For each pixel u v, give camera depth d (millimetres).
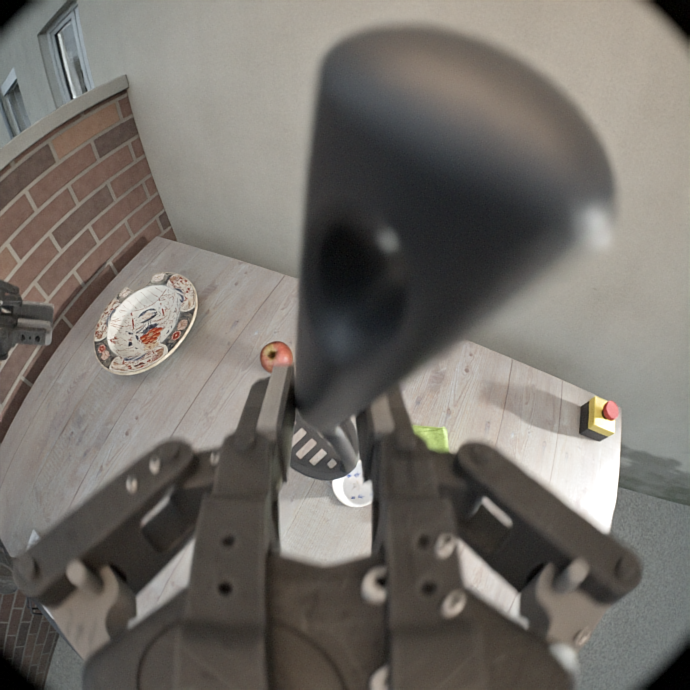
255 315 668
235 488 59
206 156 675
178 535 63
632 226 365
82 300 730
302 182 648
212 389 571
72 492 425
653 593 637
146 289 649
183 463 63
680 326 413
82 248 668
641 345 520
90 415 524
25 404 518
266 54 407
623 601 688
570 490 447
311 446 517
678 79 117
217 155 662
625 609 653
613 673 408
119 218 756
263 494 58
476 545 64
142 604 329
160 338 619
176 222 957
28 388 589
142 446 500
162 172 776
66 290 661
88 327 653
